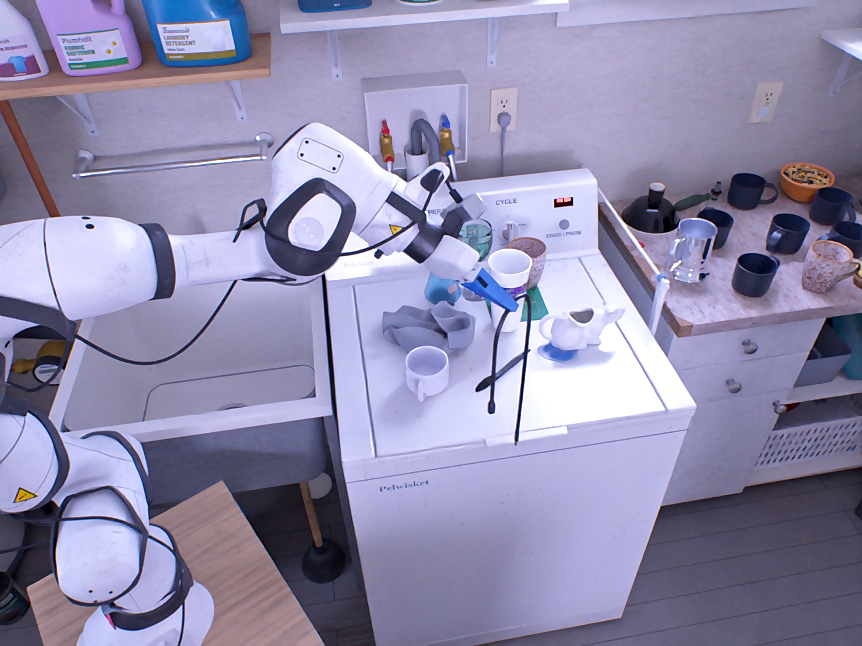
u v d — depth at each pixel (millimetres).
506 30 1558
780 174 1969
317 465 1587
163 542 942
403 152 1711
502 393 1319
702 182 1939
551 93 1680
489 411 973
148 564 937
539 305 1517
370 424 1273
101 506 883
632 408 1282
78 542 846
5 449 772
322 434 1551
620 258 1812
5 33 1232
